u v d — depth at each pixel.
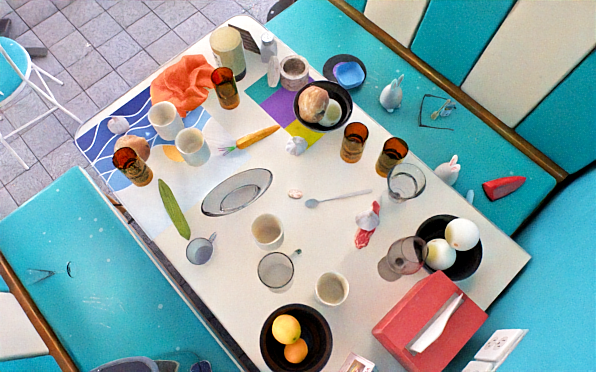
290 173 1.102
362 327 0.957
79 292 1.255
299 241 1.034
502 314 0.887
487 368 0.695
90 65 2.176
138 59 2.182
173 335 1.204
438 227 1.007
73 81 2.141
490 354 0.729
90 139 1.153
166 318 1.222
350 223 1.048
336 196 1.064
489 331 0.868
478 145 1.406
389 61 1.541
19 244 1.315
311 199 1.067
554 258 0.905
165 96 1.185
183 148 1.095
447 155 1.395
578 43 1.057
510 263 1.002
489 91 1.369
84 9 2.321
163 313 1.227
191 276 1.009
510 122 1.384
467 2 1.222
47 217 1.346
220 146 1.135
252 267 1.013
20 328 1.138
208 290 0.995
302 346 0.893
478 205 1.328
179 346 1.193
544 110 1.256
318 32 1.598
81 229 1.329
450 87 1.487
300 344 0.894
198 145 1.118
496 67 1.289
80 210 1.353
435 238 1.027
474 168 1.375
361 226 1.000
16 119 2.064
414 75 1.515
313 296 0.985
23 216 1.350
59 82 2.098
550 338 0.628
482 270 0.997
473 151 1.398
